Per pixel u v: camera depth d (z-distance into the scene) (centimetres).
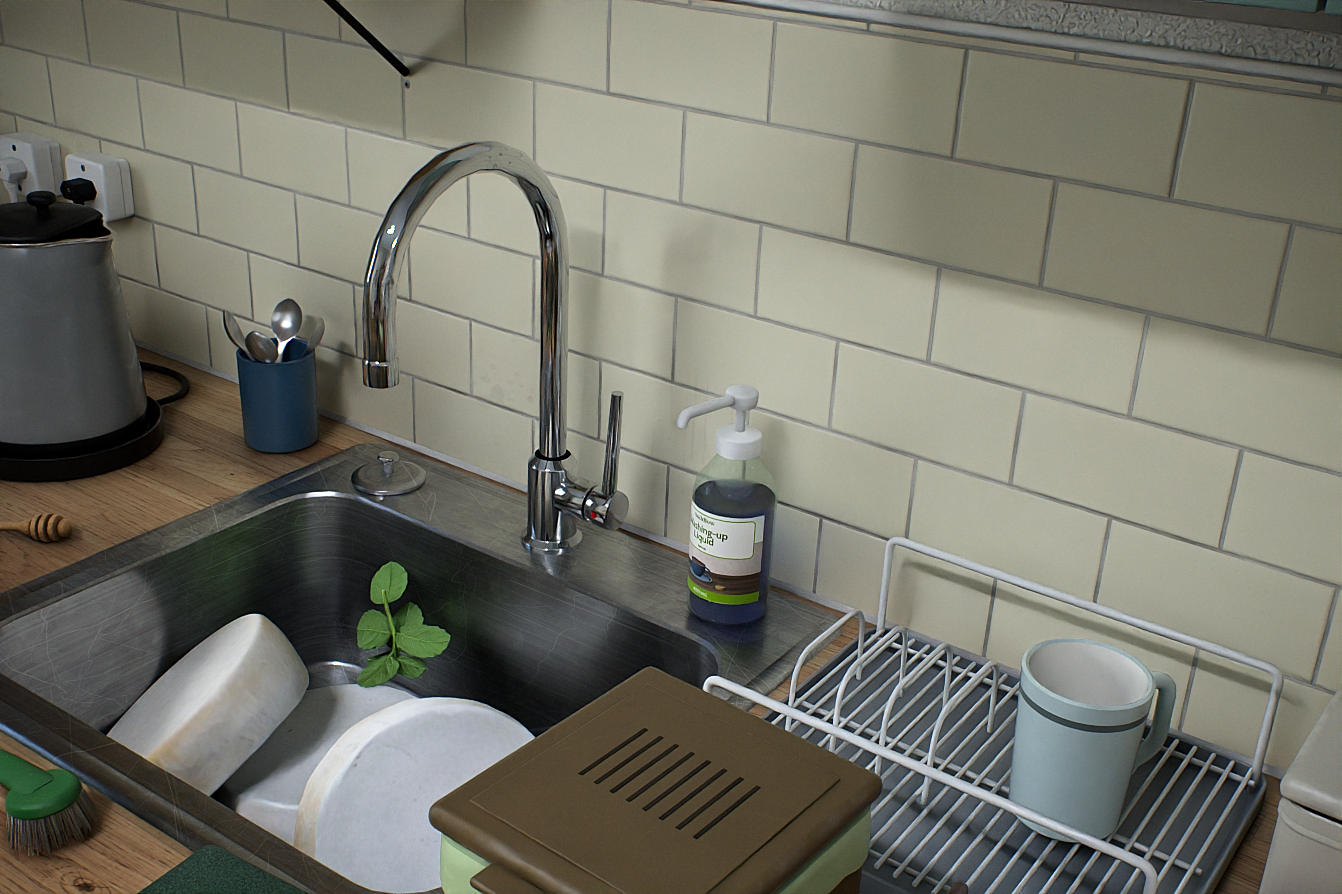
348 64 132.4
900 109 102.5
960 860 88.7
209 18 141.3
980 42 97.7
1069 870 91.2
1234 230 92.0
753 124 109.8
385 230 100.7
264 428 139.8
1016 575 108.8
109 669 120.5
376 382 103.2
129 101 152.4
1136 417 99.6
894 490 112.7
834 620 117.0
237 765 109.6
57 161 162.2
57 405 132.3
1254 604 98.9
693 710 76.5
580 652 121.7
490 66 122.9
